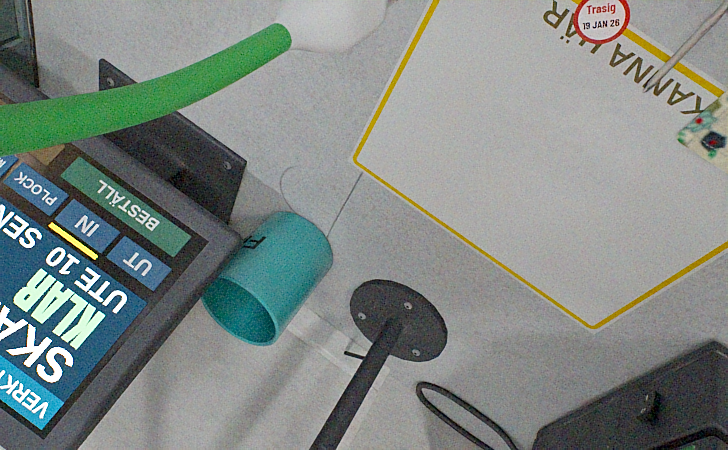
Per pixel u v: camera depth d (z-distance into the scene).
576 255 0.376
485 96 0.337
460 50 0.328
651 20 0.274
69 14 0.475
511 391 0.498
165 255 0.384
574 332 0.419
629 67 0.290
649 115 0.300
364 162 0.416
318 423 0.522
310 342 0.556
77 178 0.389
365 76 0.370
